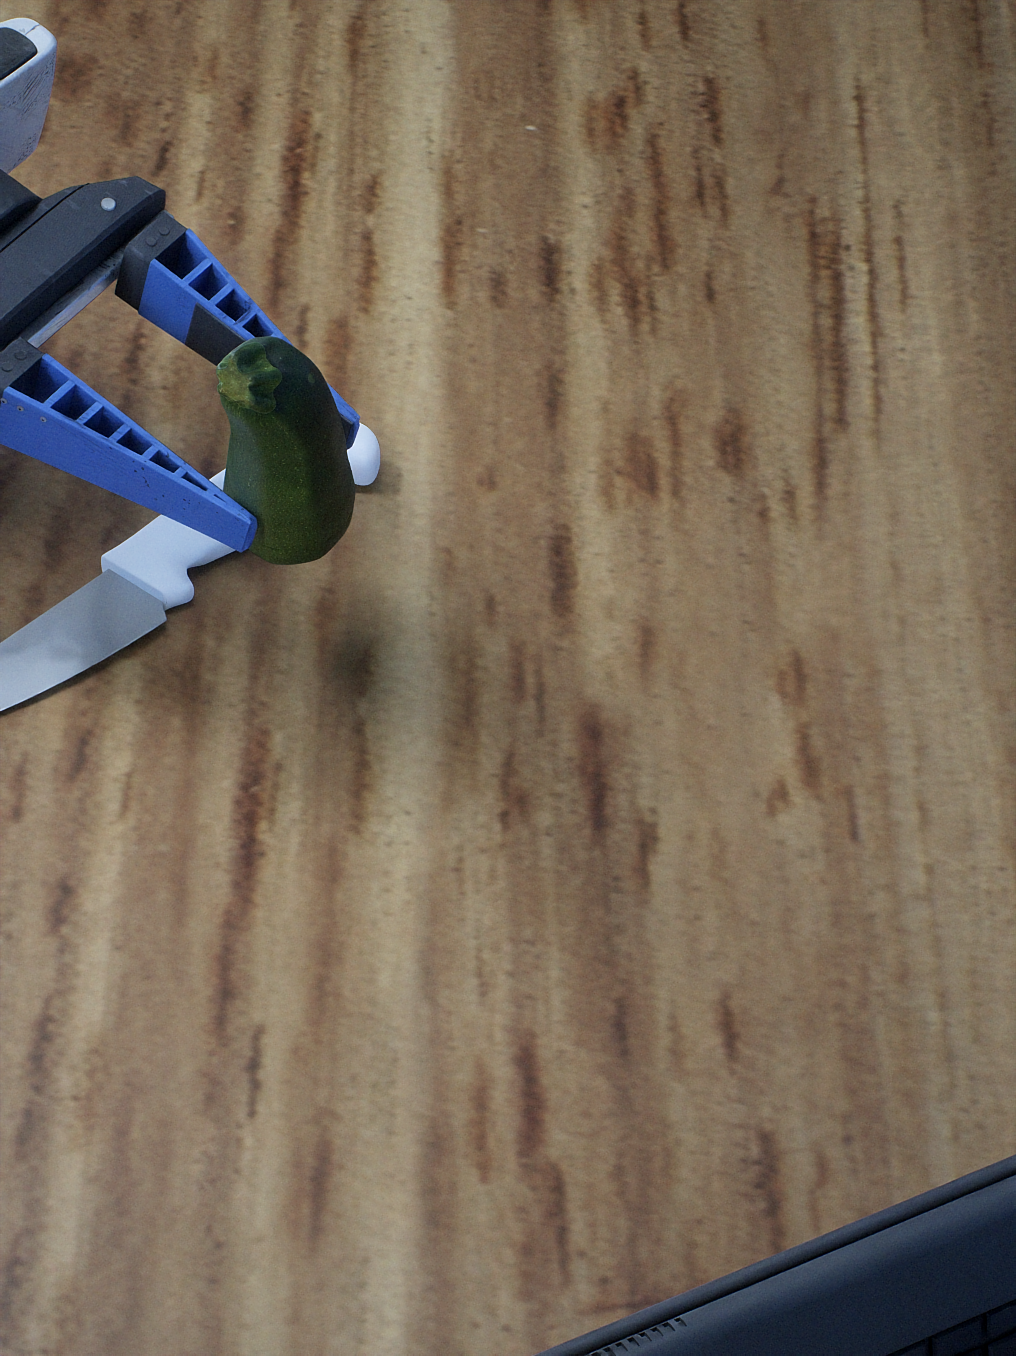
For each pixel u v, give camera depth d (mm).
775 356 1494
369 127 1607
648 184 1582
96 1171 1164
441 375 1477
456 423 1454
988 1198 921
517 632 1362
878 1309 913
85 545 1391
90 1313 1122
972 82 1650
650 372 1483
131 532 1398
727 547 1403
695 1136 1183
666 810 1295
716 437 1453
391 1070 1200
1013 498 1431
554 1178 1168
